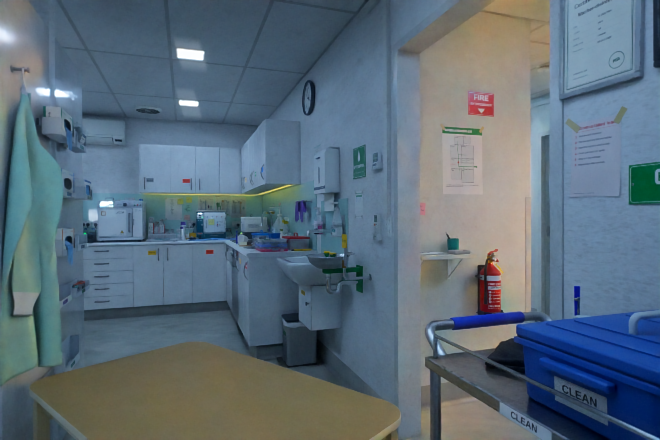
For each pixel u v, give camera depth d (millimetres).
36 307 1645
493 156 2763
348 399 1455
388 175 2309
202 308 5293
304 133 3969
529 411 692
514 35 2812
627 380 565
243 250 3688
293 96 4357
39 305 1644
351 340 2881
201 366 1784
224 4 2624
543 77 4039
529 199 2857
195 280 5203
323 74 3418
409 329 2254
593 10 1157
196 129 5839
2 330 1514
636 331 686
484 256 2744
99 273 4865
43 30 1989
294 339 3322
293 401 1441
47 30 2048
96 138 5288
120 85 4222
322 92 3446
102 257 4874
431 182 2615
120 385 1586
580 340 656
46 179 1656
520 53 2829
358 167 2735
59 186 1675
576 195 1218
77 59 3523
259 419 1314
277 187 4562
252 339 3442
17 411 1650
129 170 5572
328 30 2998
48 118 1896
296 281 2950
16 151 1556
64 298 2133
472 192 2711
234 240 5285
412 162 2255
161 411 1372
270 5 2635
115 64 3643
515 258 2825
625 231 1085
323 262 2547
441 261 2641
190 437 1209
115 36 3079
